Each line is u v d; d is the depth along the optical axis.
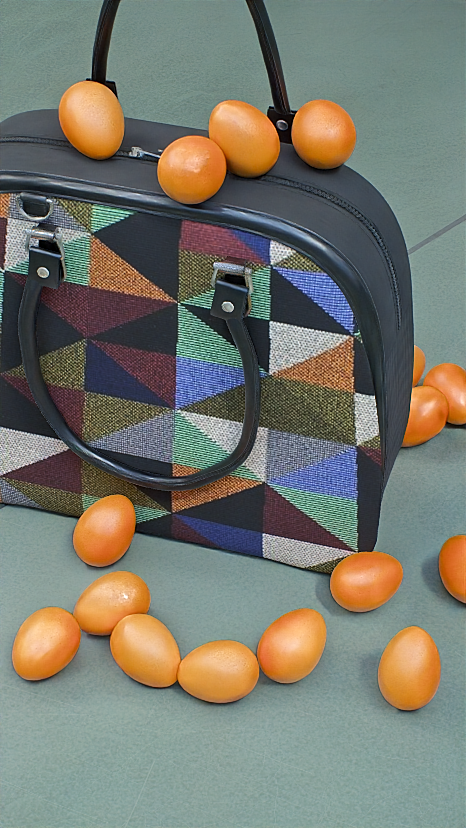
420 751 1.108
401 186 1.656
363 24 1.929
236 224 1.067
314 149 1.084
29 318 1.143
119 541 1.216
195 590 1.221
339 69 1.844
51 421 1.194
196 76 1.829
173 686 1.150
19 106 1.774
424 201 1.635
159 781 1.087
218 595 1.217
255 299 1.094
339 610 1.207
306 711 1.133
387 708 1.136
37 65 1.845
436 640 1.185
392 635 1.188
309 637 1.133
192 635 1.187
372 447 1.140
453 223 1.604
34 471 1.248
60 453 1.228
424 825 1.062
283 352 1.114
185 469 1.201
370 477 1.156
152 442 1.196
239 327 1.095
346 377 1.110
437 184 1.659
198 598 1.215
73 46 1.881
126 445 1.205
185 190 1.039
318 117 1.083
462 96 1.799
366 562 1.185
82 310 1.145
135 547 1.256
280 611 1.206
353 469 1.156
